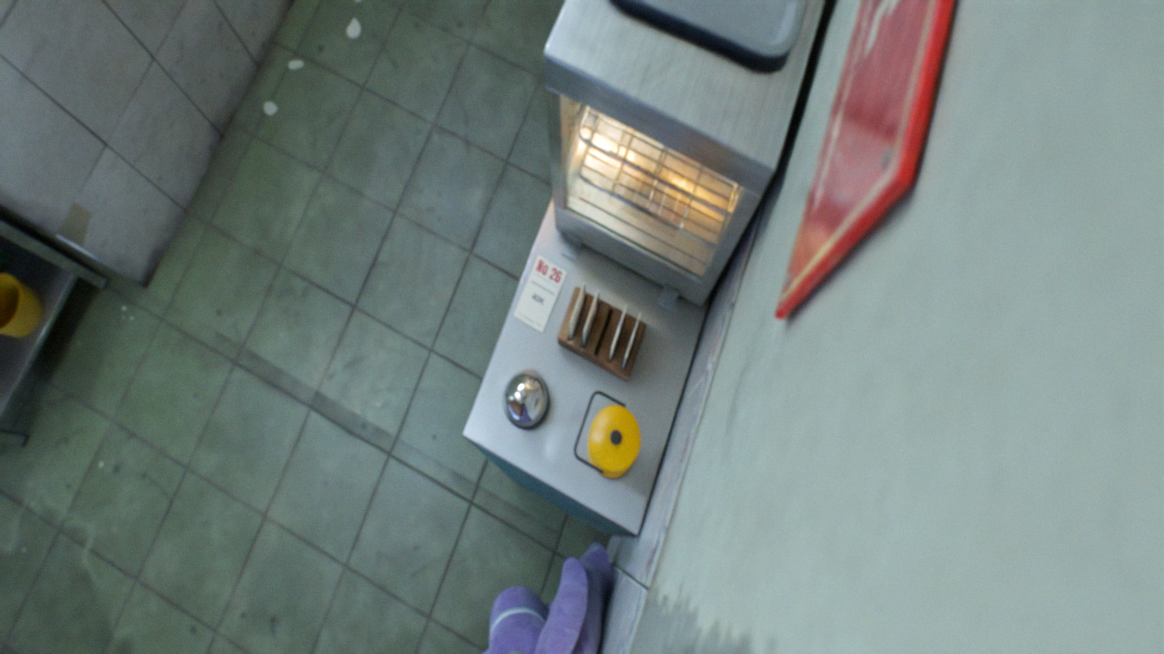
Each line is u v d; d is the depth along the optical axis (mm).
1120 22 179
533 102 2338
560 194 1068
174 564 1968
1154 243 140
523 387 1102
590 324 1121
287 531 1999
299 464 2043
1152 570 115
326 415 2078
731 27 775
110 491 2010
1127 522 124
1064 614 132
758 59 770
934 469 204
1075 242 169
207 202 2226
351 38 2380
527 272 1199
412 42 2381
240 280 2169
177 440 2050
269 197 2236
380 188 2252
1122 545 123
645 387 1158
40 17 1541
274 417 2073
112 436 2047
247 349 2118
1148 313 136
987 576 161
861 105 421
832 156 463
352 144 2286
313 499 2020
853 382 305
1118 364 140
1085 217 168
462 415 2089
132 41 1808
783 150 856
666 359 1170
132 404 2071
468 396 2102
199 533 1990
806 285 425
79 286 2152
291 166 2263
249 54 2275
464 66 2364
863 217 337
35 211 1687
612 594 1260
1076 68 195
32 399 2067
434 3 2419
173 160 2092
